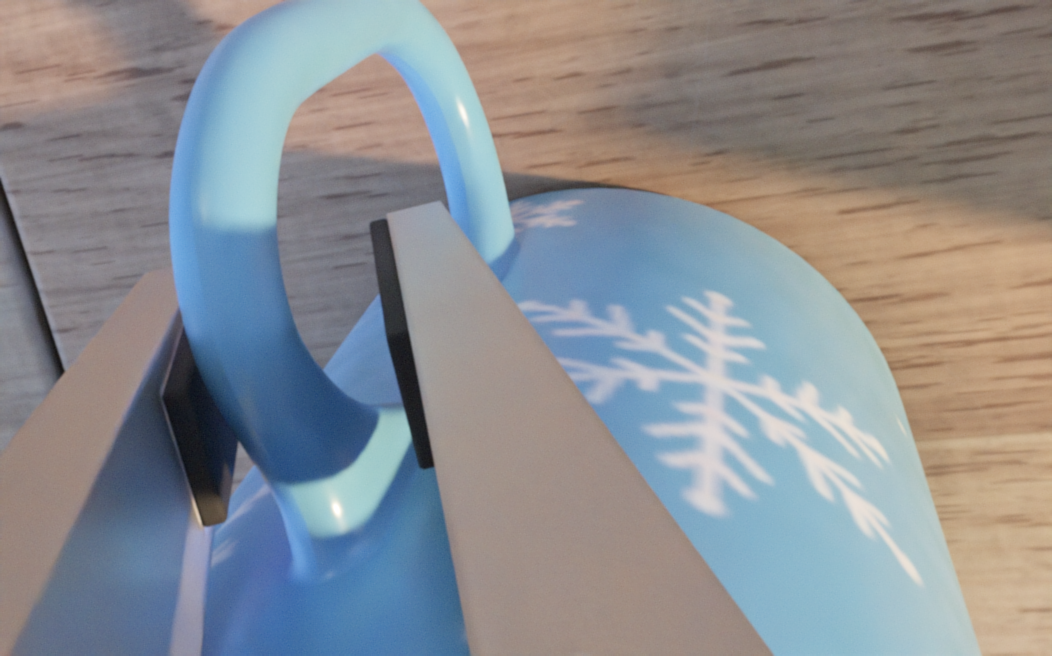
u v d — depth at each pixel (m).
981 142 0.174
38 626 0.055
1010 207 0.176
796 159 0.180
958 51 0.171
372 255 0.200
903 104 0.174
